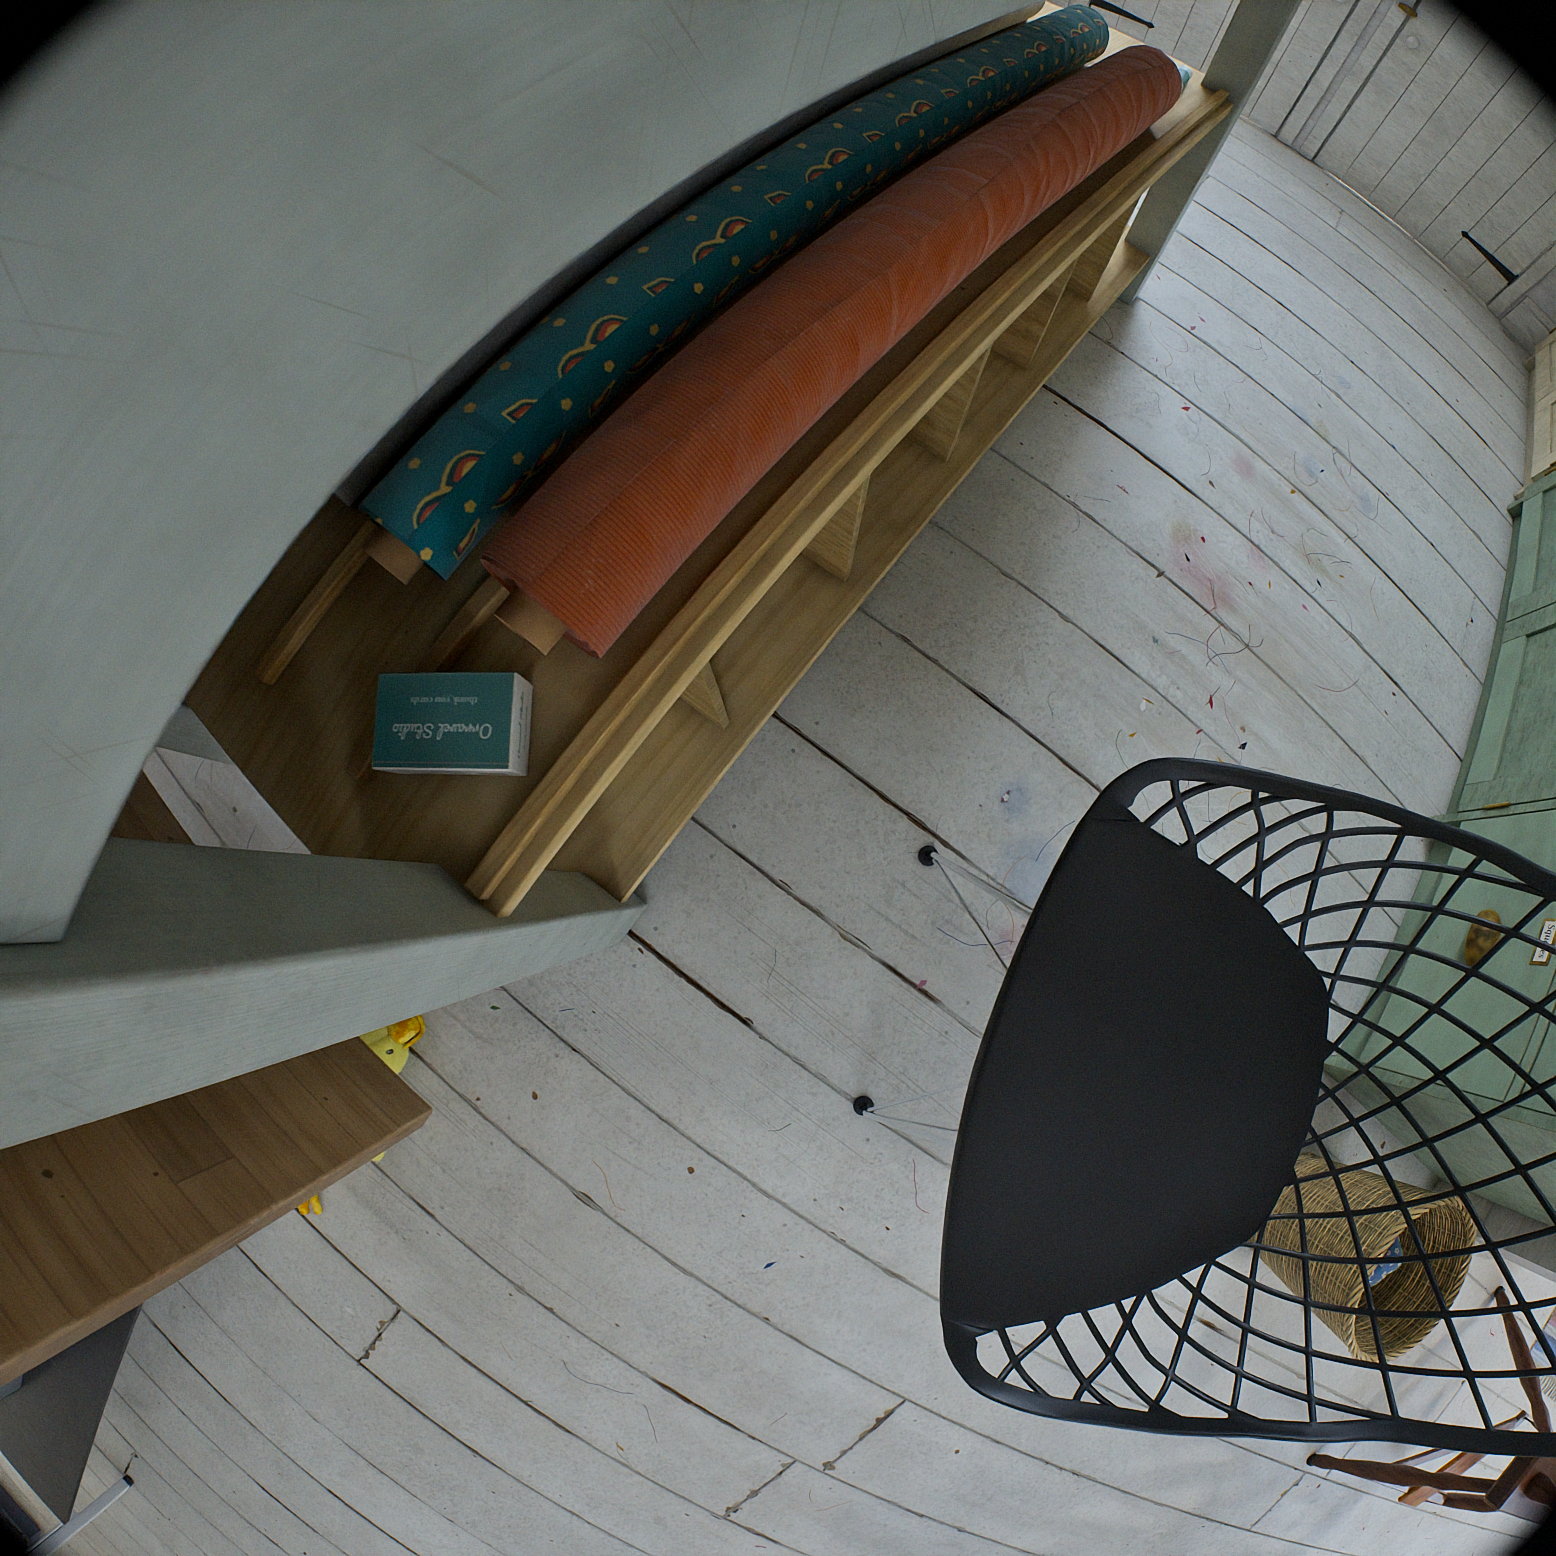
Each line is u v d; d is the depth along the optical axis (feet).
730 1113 2.754
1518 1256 1.784
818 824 2.896
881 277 1.194
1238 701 2.923
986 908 2.837
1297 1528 2.219
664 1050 2.794
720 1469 2.503
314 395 0.343
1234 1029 1.408
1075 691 2.943
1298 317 3.255
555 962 1.965
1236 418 3.129
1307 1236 2.082
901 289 1.232
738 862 2.885
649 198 0.439
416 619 1.427
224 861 0.706
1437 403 3.172
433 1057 2.805
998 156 1.224
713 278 1.323
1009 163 1.237
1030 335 2.491
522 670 1.404
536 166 0.337
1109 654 2.962
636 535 1.150
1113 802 1.370
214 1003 0.563
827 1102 2.752
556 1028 2.813
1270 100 3.271
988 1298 1.268
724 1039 2.795
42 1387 1.817
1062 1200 1.341
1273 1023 1.411
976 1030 2.786
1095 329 3.211
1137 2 3.134
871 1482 2.471
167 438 0.271
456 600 1.430
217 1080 0.636
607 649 1.289
